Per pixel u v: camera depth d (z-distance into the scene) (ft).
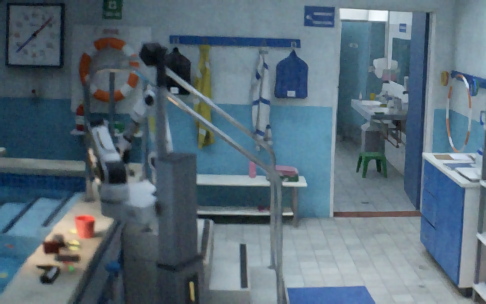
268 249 18.969
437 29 23.012
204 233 14.586
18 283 7.947
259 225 21.147
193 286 9.313
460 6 22.653
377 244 20.202
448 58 23.208
